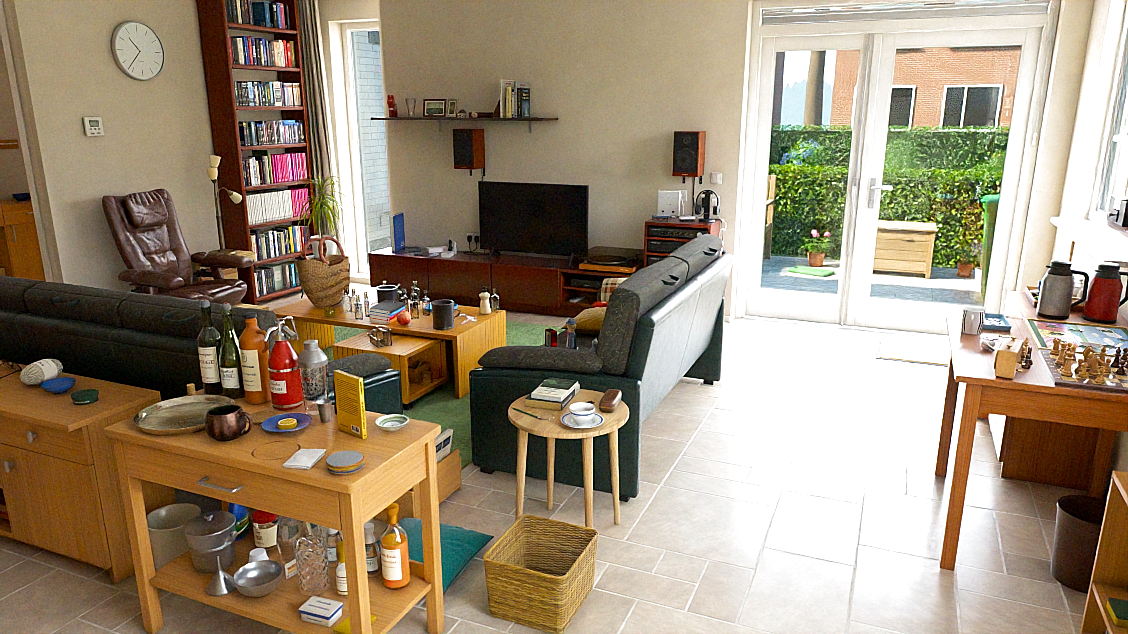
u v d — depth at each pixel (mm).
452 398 4418
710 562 2837
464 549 2763
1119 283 3177
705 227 5509
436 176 6739
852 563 2829
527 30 6086
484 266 6248
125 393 2772
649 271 3398
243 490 2114
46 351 3109
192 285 5684
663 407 4305
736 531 3044
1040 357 2775
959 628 2477
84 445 2555
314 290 5022
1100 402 2478
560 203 6125
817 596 2639
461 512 3191
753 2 5534
